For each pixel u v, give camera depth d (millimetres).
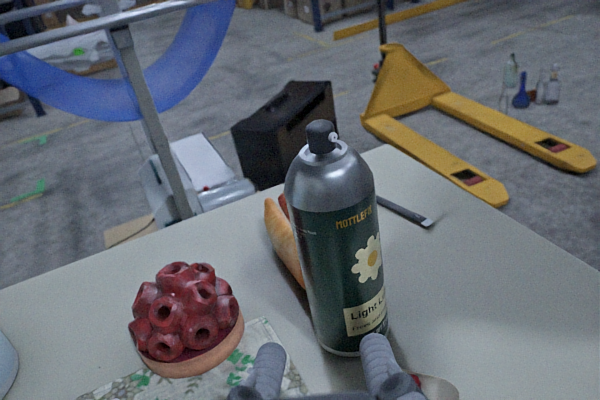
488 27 4623
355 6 5685
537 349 371
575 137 2671
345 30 5162
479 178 2371
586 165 2331
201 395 388
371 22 5245
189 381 402
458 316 411
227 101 4164
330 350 401
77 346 461
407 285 453
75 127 4284
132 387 407
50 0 8740
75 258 2532
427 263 473
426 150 2690
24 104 4671
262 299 471
